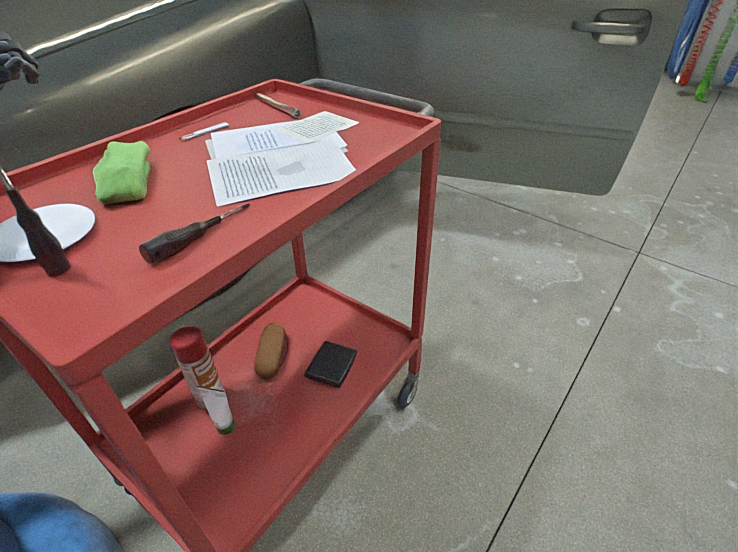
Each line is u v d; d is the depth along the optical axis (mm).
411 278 1702
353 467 1137
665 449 1169
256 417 982
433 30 1387
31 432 1214
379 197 2161
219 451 921
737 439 1190
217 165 698
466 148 1595
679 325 1508
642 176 2321
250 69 1335
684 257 1795
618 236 1908
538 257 1798
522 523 1031
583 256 1802
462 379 1345
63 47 1070
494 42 1357
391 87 1516
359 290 1652
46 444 1187
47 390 785
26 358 735
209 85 1243
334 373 1051
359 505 1065
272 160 710
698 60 3354
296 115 851
